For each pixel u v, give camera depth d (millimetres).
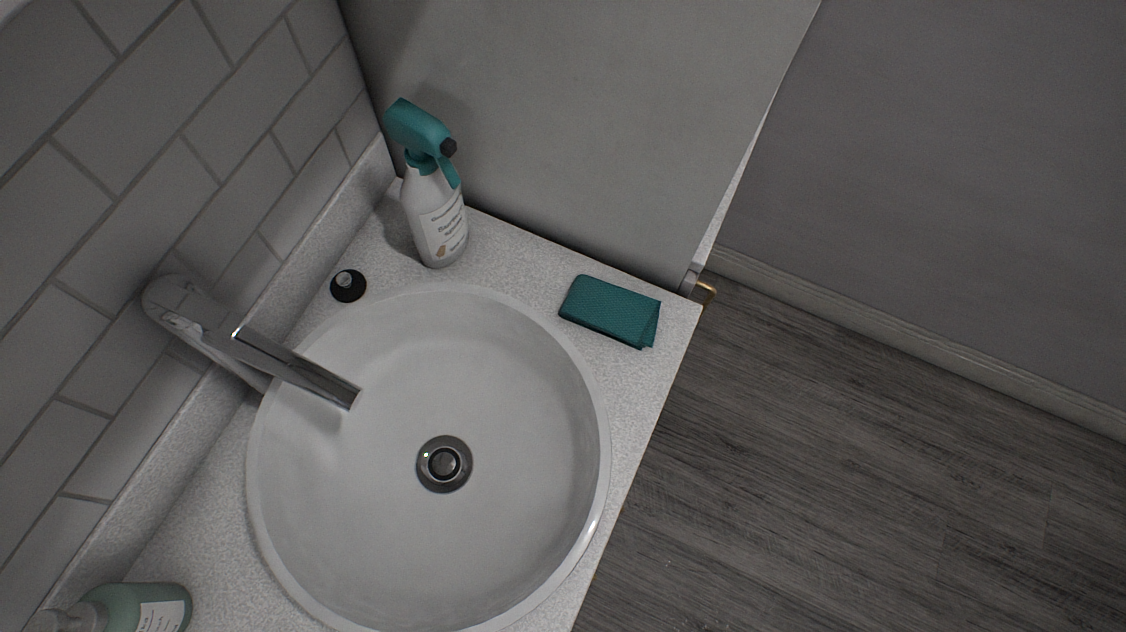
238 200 585
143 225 493
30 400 462
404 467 680
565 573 546
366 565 633
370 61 673
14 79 361
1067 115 981
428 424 699
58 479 518
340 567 620
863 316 1664
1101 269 1207
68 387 490
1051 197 1121
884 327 1661
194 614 639
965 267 1365
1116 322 1306
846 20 1009
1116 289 1232
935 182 1206
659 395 741
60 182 414
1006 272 1324
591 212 740
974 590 1486
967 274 1380
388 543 647
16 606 531
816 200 1393
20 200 394
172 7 438
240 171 571
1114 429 1595
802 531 1530
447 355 724
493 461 685
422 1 560
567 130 628
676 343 767
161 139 475
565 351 628
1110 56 880
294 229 689
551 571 561
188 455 667
